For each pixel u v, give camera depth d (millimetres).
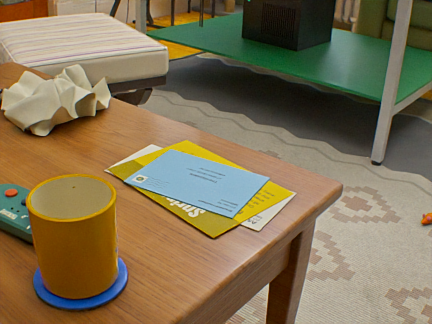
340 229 1381
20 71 1082
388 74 1595
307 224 641
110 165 719
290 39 2144
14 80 1028
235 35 2347
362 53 2198
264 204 641
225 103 2183
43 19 1706
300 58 2055
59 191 491
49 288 467
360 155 1800
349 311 1095
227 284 517
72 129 822
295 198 664
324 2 2193
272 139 1881
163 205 628
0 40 1483
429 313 1091
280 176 715
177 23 3559
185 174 696
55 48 1375
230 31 2415
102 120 859
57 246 434
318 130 1977
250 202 644
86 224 430
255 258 553
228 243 571
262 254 562
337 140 1904
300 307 1103
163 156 740
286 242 605
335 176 1648
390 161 1769
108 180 682
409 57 2202
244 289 641
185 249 557
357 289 1162
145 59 1414
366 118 2118
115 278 489
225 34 2355
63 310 461
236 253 555
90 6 3211
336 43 2328
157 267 527
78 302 464
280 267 713
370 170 1699
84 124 841
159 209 626
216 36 2311
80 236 433
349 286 1171
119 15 3440
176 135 819
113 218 459
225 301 609
